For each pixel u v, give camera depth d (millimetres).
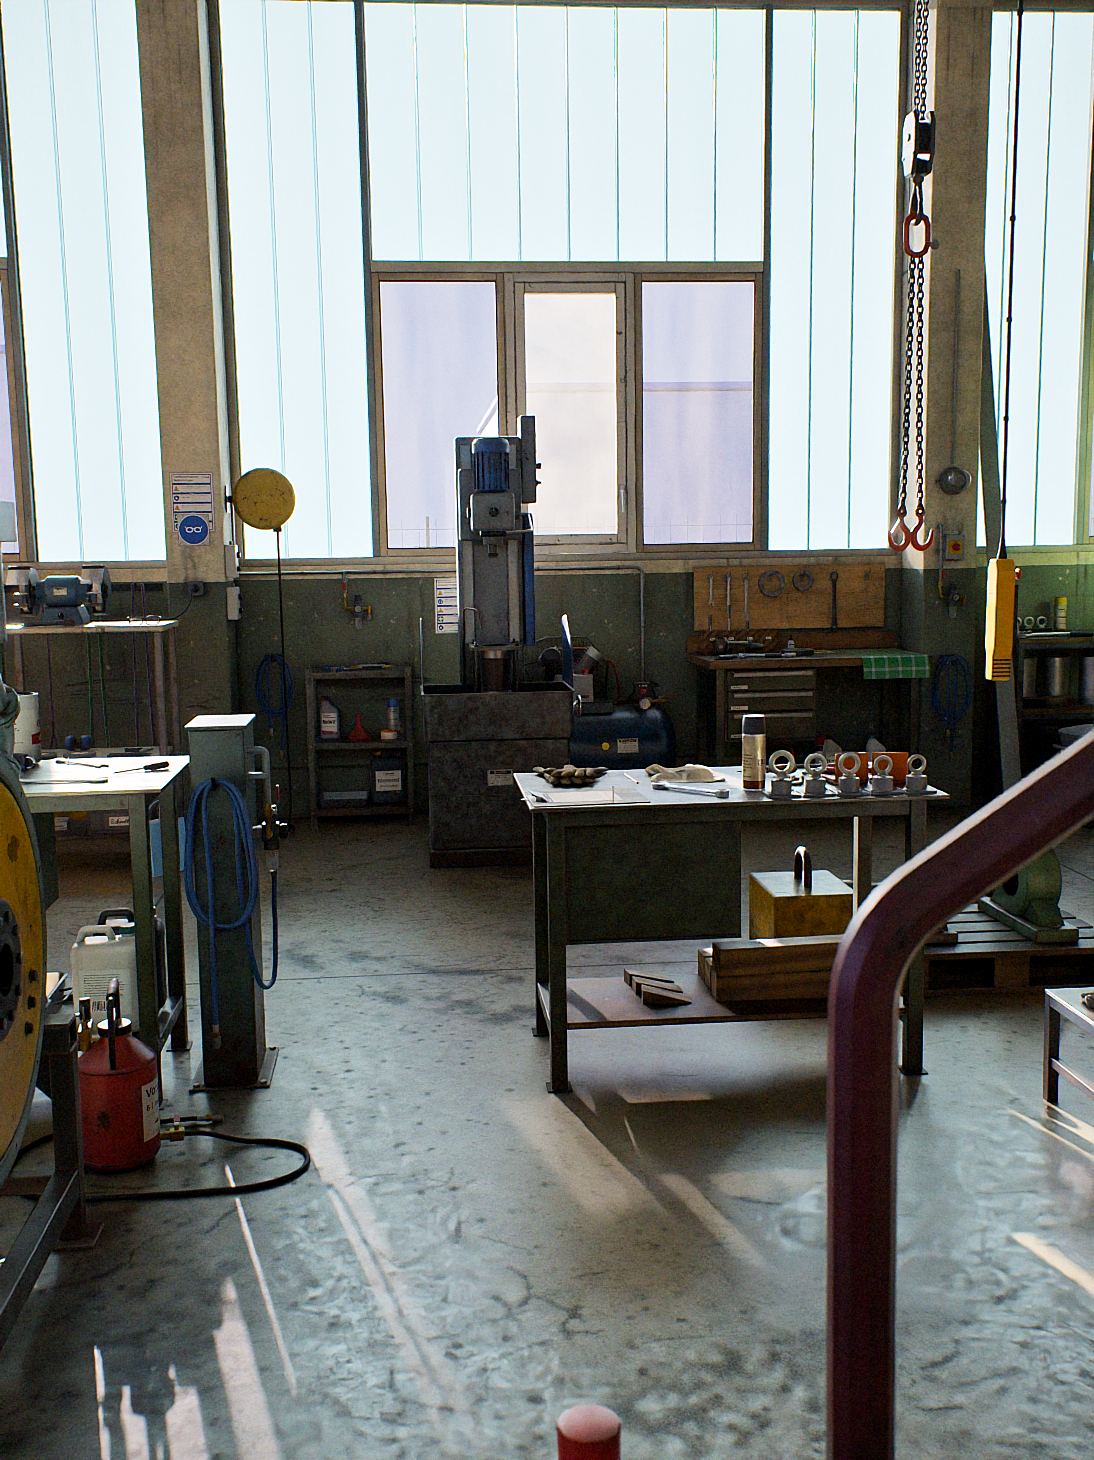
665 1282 2907
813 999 4078
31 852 2803
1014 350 8126
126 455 7734
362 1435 2430
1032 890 4854
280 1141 3598
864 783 4085
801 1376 2579
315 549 7891
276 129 7601
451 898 6082
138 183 7569
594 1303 2831
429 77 7642
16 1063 2680
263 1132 3682
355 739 7739
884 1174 861
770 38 7751
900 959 845
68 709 7774
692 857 3939
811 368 8028
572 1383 2567
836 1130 866
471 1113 3779
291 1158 3523
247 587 7783
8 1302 2563
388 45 7603
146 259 7619
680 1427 2437
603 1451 876
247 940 3935
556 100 7718
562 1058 3913
